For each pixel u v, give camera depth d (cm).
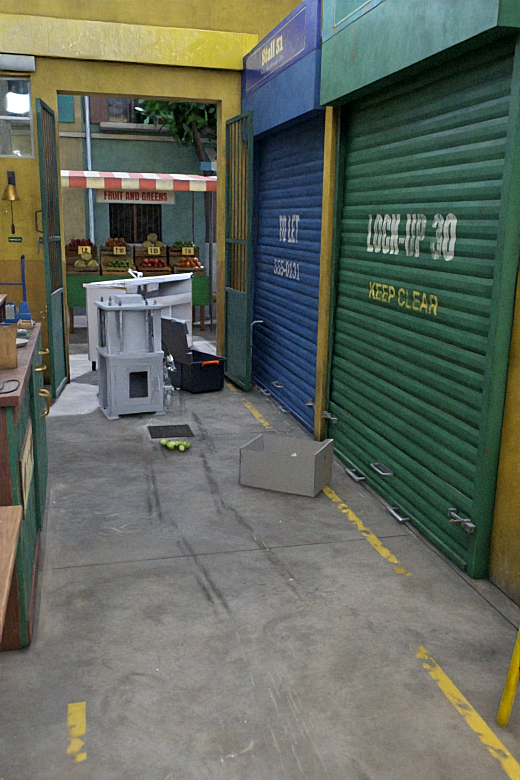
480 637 265.4
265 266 638.5
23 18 575.9
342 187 452.4
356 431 436.0
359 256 428.6
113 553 326.5
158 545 335.2
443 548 331.0
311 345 515.7
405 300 369.6
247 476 410.8
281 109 516.8
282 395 593.7
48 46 584.7
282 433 514.9
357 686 236.2
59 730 213.8
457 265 319.0
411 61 319.0
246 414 563.7
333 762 203.0
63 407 575.1
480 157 299.8
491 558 305.3
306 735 213.4
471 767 202.2
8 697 228.1
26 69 583.0
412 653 254.8
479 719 221.6
